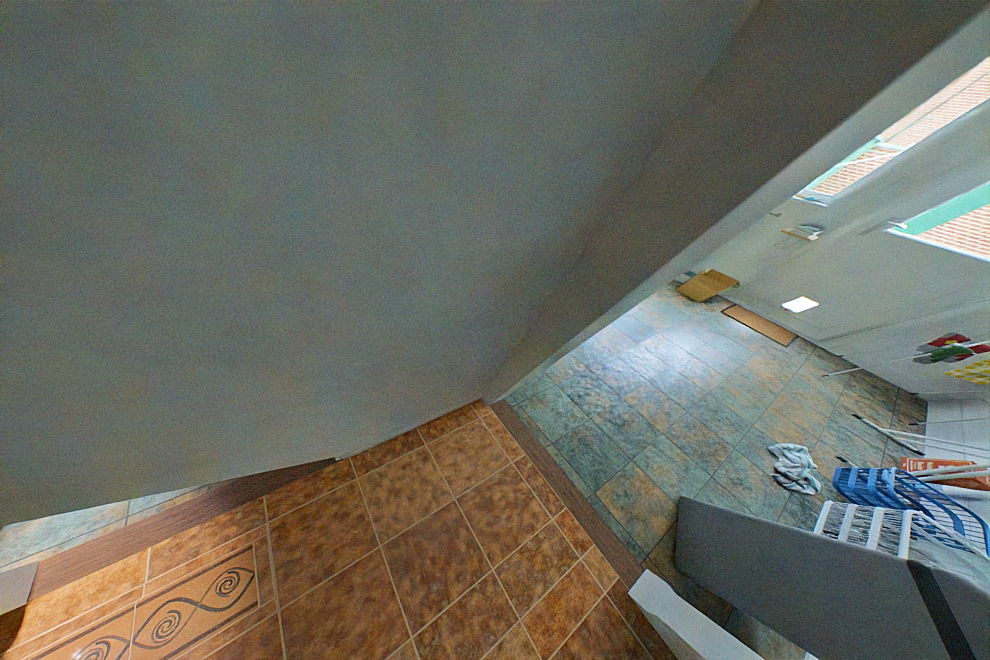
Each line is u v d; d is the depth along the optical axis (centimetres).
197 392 16.9
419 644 65.2
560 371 139.9
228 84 6.2
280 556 72.7
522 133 10.7
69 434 15.0
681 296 225.8
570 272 27.2
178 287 10.1
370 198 10.3
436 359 34.6
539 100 9.8
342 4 5.9
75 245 7.6
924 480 110.1
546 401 124.4
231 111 6.6
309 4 5.7
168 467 26.4
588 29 8.5
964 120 121.6
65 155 6.0
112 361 11.8
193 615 63.1
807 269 189.6
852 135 11.8
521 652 66.7
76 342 10.2
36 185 6.3
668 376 150.0
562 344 36.2
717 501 102.3
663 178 15.9
